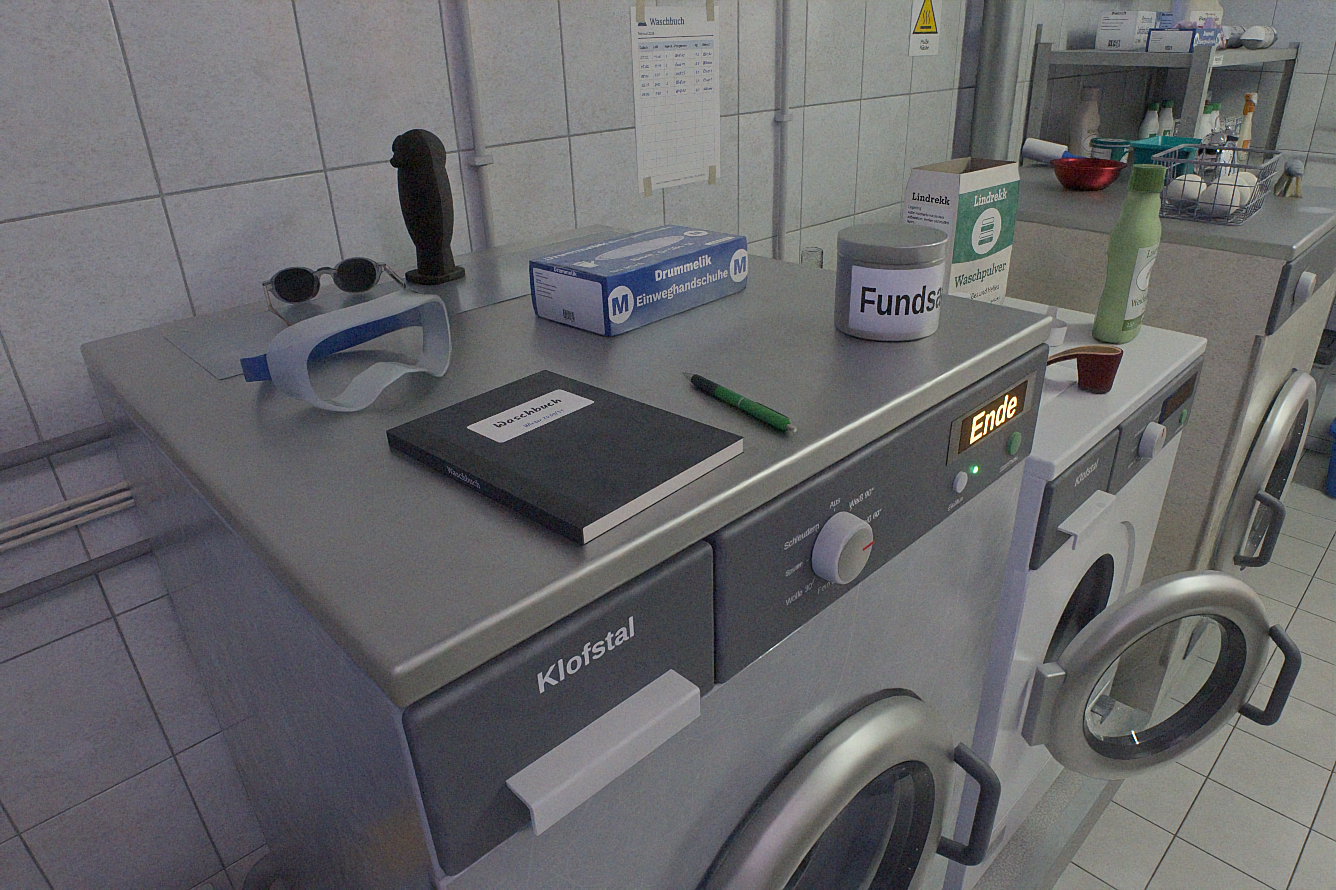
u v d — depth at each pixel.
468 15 1.126
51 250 0.895
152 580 1.082
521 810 0.481
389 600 0.438
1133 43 2.276
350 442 0.614
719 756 0.633
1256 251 1.377
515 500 0.512
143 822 1.171
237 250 1.034
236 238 1.028
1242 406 1.473
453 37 1.142
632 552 0.482
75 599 1.021
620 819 0.566
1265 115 2.816
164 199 0.959
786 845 0.676
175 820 1.205
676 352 0.761
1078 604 1.466
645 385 0.692
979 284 1.428
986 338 0.768
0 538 0.925
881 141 1.918
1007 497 0.896
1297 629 2.162
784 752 0.709
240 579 0.593
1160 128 2.535
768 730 0.676
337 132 1.074
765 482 0.555
